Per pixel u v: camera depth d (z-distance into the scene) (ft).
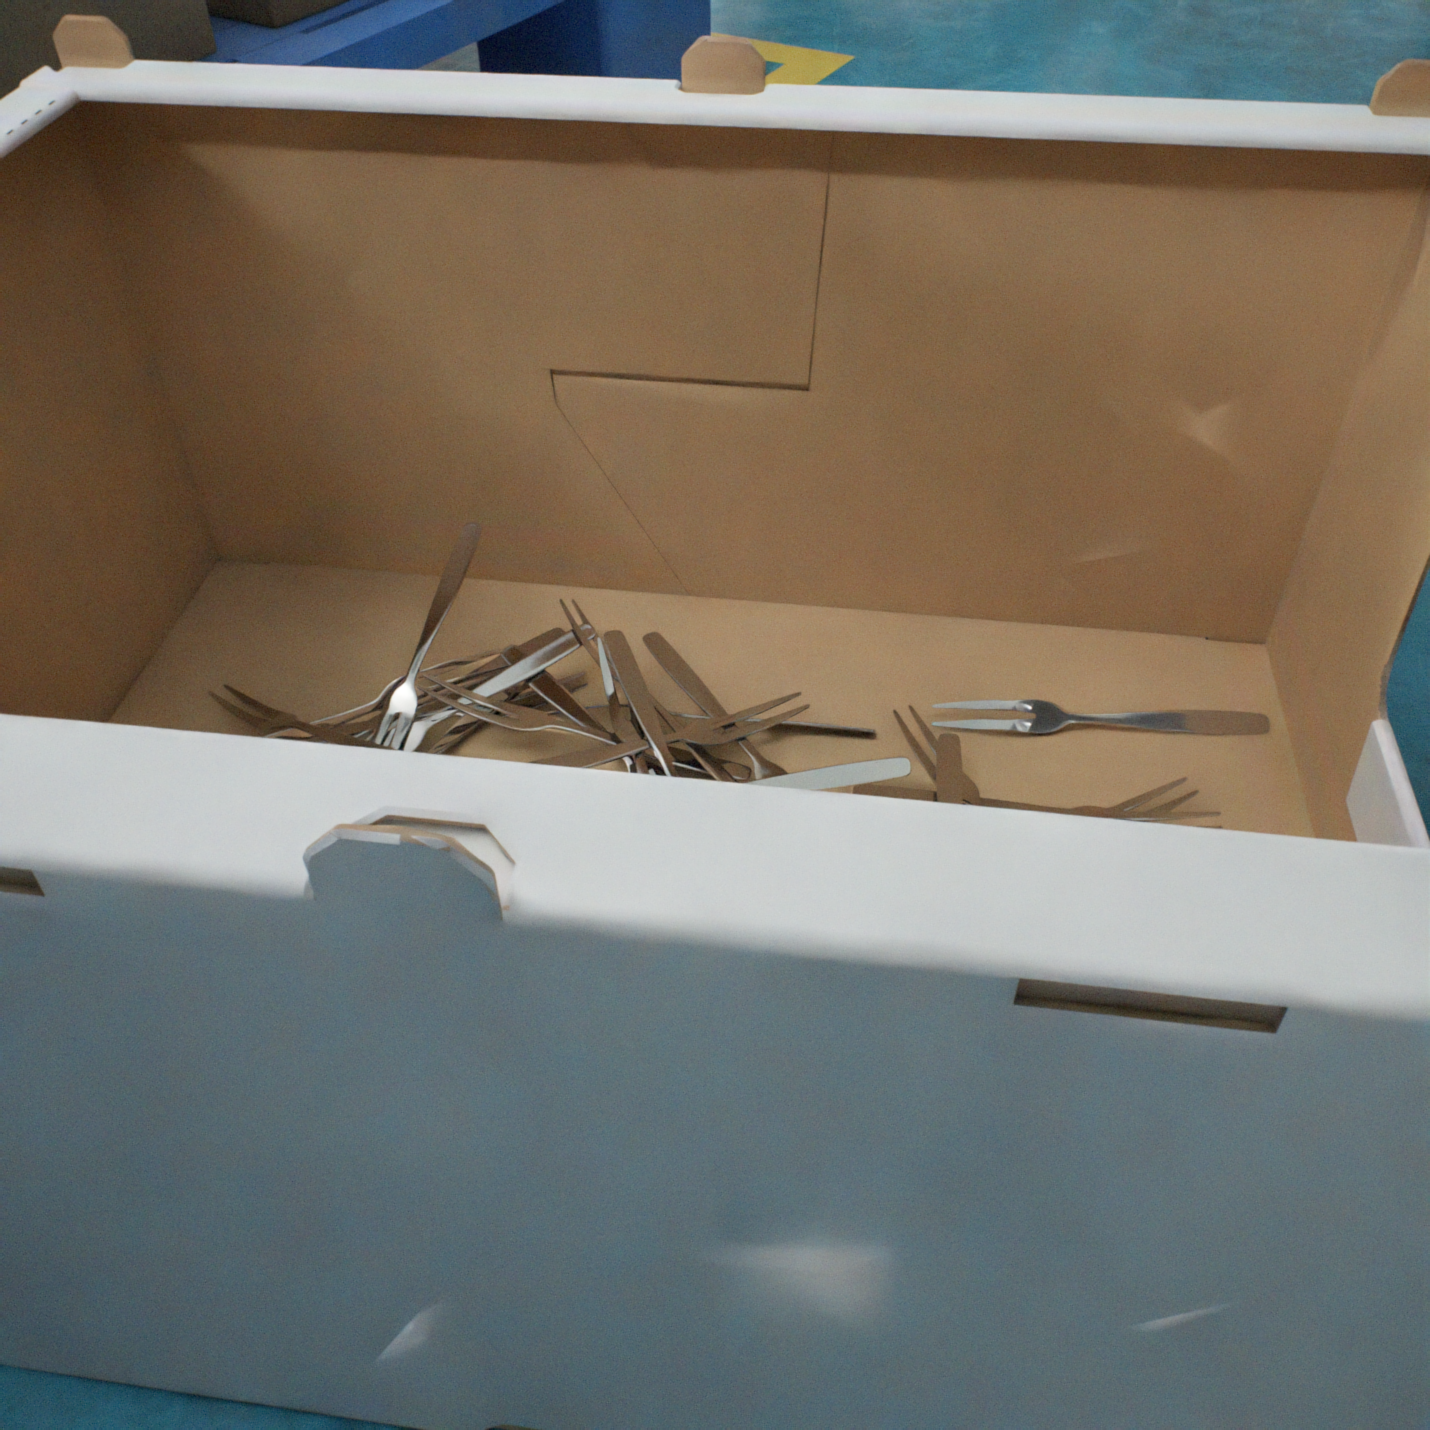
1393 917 0.707
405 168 1.799
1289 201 1.666
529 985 0.761
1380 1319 0.878
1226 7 4.590
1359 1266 0.837
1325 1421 0.991
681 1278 0.984
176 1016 0.838
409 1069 0.841
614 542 2.168
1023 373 1.870
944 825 0.756
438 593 2.046
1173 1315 0.915
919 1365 1.027
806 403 1.950
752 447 2.012
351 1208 0.985
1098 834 0.750
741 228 1.789
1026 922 0.708
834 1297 0.970
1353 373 1.802
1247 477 1.929
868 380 1.911
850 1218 0.888
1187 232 1.709
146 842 0.757
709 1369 1.089
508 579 2.251
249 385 2.066
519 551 2.208
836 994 0.725
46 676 1.852
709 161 1.735
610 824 0.761
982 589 2.127
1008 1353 0.991
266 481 2.186
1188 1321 0.917
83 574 1.918
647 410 1.995
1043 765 1.924
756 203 1.763
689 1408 1.151
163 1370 1.275
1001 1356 0.996
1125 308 1.787
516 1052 0.810
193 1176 0.986
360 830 0.694
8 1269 1.160
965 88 4.028
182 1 2.694
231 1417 1.301
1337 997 0.675
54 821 0.769
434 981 0.771
